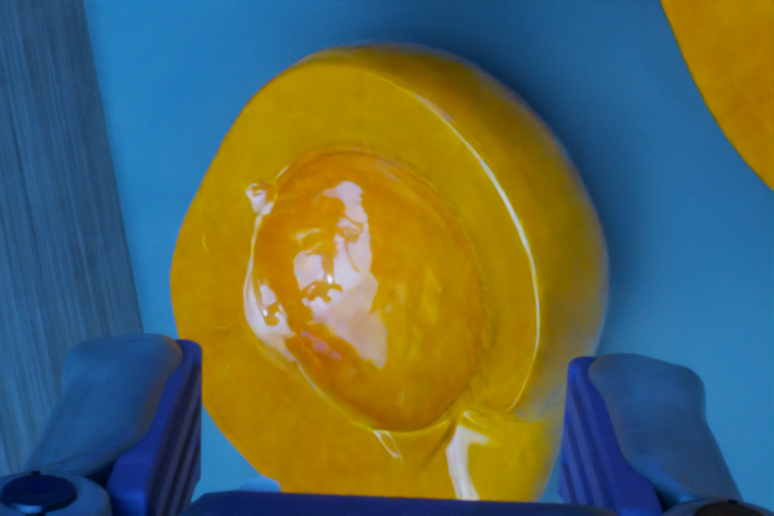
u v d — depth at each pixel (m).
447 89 0.214
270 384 0.242
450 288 0.233
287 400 0.241
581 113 0.232
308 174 0.232
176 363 0.186
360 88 0.218
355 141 0.221
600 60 0.228
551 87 0.234
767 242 0.220
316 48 0.258
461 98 0.214
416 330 0.237
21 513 0.152
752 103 0.185
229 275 0.241
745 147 0.187
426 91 0.213
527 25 0.234
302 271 0.241
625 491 0.163
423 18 0.244
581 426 0.181
